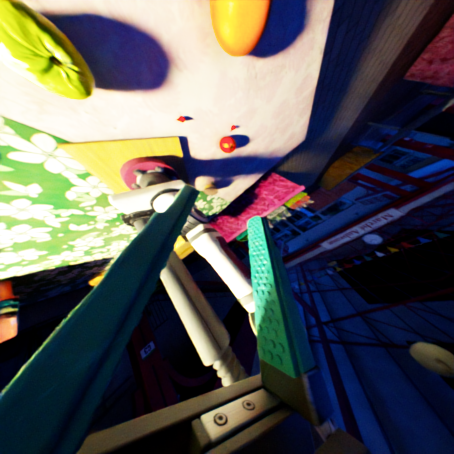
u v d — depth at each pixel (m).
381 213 5.956
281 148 0.720
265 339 0.050
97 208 0.420
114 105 0.248
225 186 0.749
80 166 0.300
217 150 0.483
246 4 0.182
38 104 0.204
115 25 0.183
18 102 0.194
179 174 0.463
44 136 0.234
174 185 0.303
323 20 0.311
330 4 0.292
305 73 0.406
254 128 0.488
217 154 0.500
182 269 0.241
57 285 0.690
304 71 0.398
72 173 0.304
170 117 0.314
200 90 0.300
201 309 0.198
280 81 0.384
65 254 0.522
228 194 0.862
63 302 2.144
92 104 0.233
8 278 0.471
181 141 0.380
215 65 0.277
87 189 0.352
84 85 0.172
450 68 1.713
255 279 0.070
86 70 0.166
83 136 0.262
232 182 0.752
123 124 0.279
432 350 1.918
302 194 2.056
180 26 0.213
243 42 0.219
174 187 0.301
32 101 0.199
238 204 2.576
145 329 2.151
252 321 0.183
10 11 0.116
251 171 0.761
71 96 0.177
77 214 0.399
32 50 0.132
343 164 4.643
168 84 0.263
